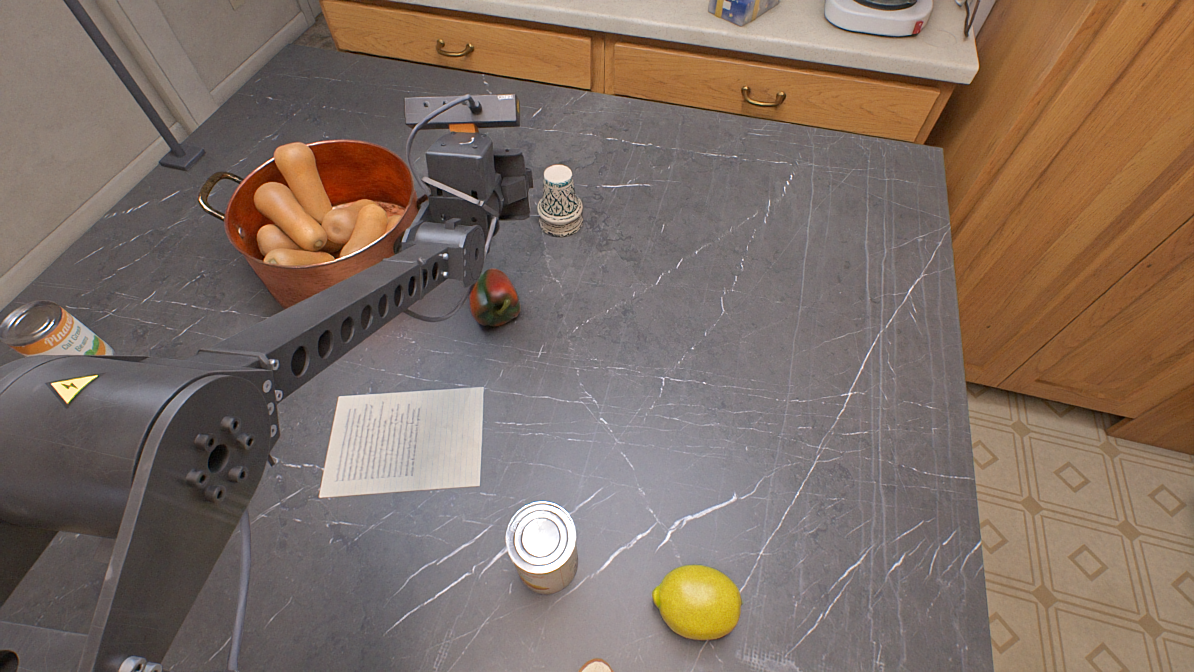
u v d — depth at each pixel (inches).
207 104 93.83
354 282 17.01
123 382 8.85
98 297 37.82
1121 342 52.94
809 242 40.03
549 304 37.16
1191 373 53.42
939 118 56.81
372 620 26.76
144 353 35.29
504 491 30.18
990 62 47.73
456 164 23.74
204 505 9.25
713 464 30.92
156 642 8.55
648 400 33.15
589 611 26.90
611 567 27.99
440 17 53.37
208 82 98.04
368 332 16.37
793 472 30.63
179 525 8.77
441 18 53.26
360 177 40.73
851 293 37.45
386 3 54.49
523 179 28.50
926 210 41.72
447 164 23.80
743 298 37.30
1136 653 52.69
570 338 35.64
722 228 40.87
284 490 30.32
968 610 26.78
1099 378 57.25
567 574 25.91
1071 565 57.05
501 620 26.71
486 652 25.98
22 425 8.36
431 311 36.92
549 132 47.24
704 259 39.23
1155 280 46.91
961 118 51.16
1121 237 45.00
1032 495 61.06
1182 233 43.18
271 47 108.67
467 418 32.58
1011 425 65.66
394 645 26.17
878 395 33.20
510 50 53.78
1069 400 60.90
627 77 52.58
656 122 47.86
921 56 44.31
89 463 8.17
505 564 28.12
